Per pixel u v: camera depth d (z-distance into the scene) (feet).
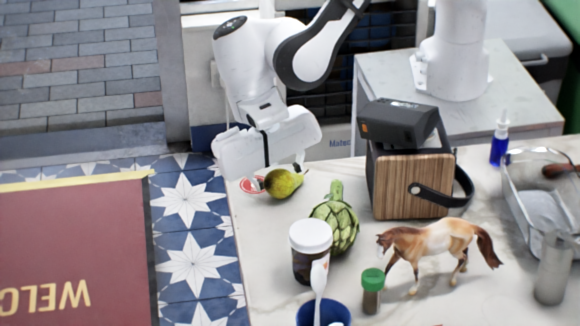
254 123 5.686
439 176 5.737
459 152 6.486
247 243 5.785
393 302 5.377
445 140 5.782
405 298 5.400
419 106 5.732
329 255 5.630
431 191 5.777
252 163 5.976
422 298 5.399
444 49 7.246
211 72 10.062
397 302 5.376
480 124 7.155
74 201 10.022
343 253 5.703
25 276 9.135
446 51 7.243
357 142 8.380
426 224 5.902
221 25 5.722
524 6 9.521
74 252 9.395
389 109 5.721
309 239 5.311
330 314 5.011
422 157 5.656
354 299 5.399
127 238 9.549
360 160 6.429
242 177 6.299
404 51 8.011
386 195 5.802
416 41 8.902
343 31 5.521
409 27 9.059
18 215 9.853
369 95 7.688
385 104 5.781
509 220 5.921
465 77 7.320
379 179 5.729
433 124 5.727
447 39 7.186
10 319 8.692
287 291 5.457
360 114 5.750
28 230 9.665
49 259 9.320
